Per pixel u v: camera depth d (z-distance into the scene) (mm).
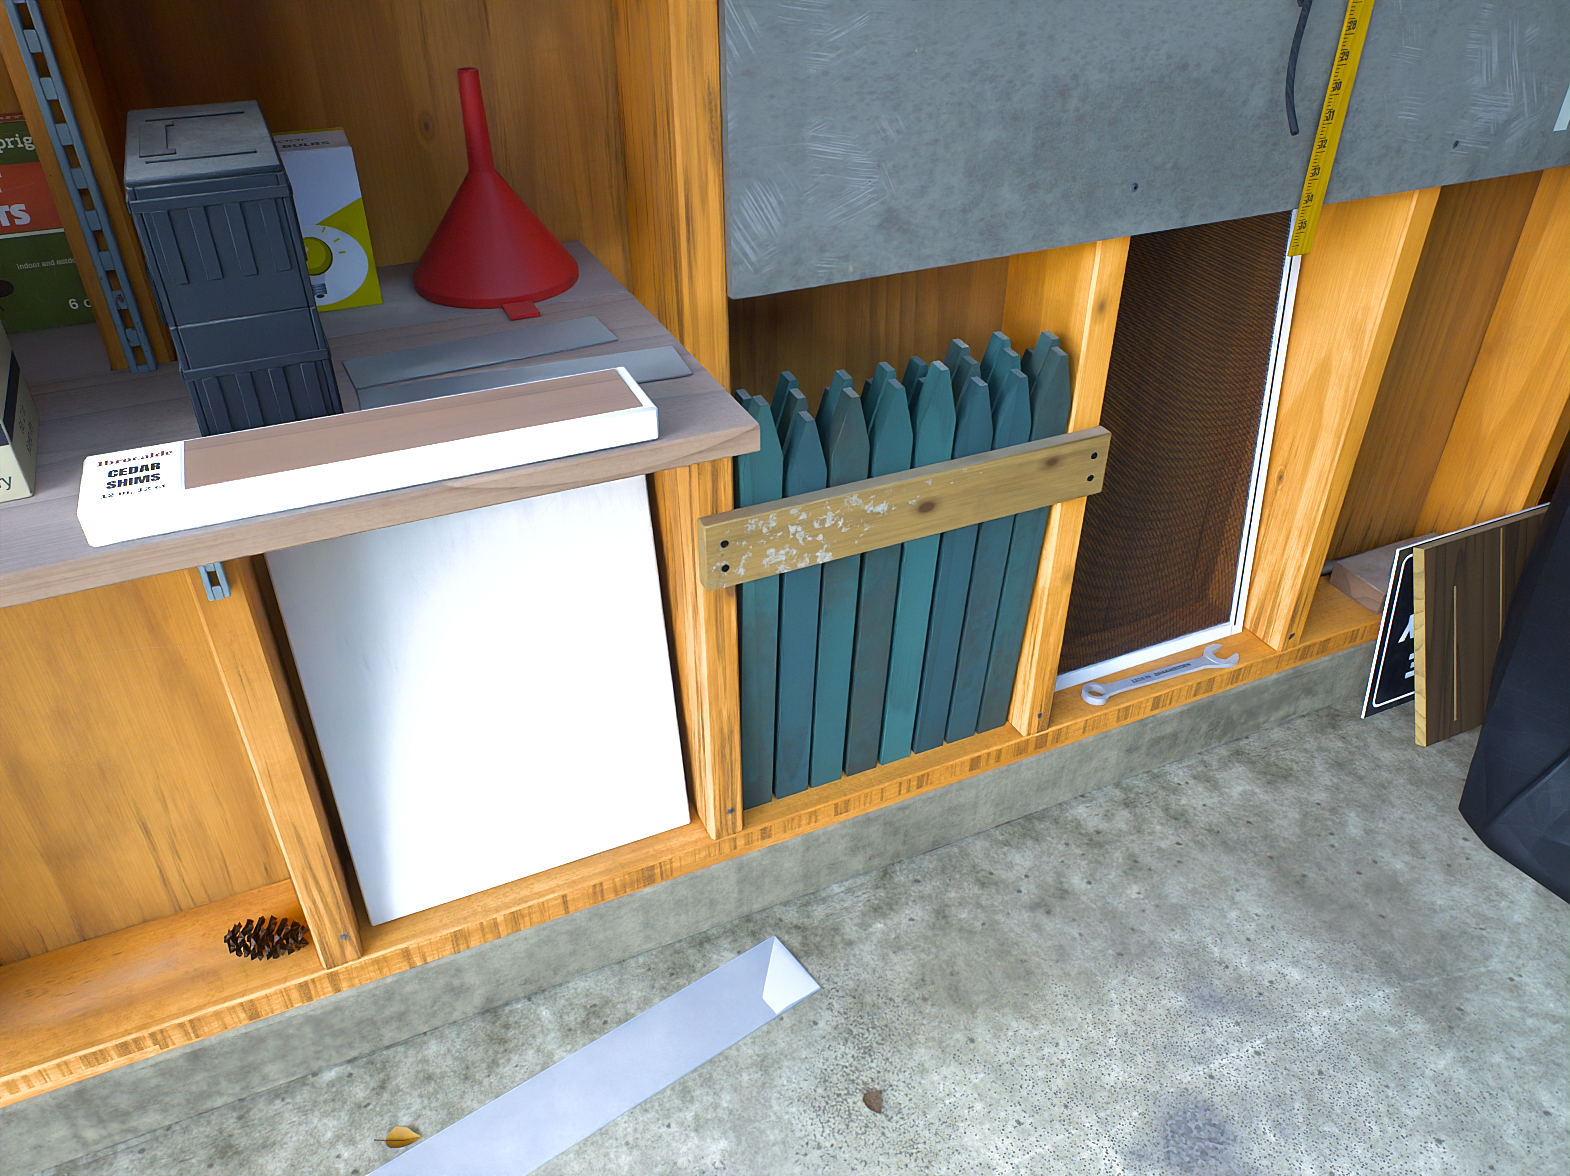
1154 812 1511
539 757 1180
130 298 747
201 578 864
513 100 924
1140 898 1393
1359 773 1572
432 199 937
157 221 588
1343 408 1359
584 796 1220
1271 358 1401
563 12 906
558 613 1130
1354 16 1030
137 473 612
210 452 631
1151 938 1344
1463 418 1669
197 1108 1153
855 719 1300
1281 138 1080
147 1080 1107
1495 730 1436
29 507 626
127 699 1048
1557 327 1515
